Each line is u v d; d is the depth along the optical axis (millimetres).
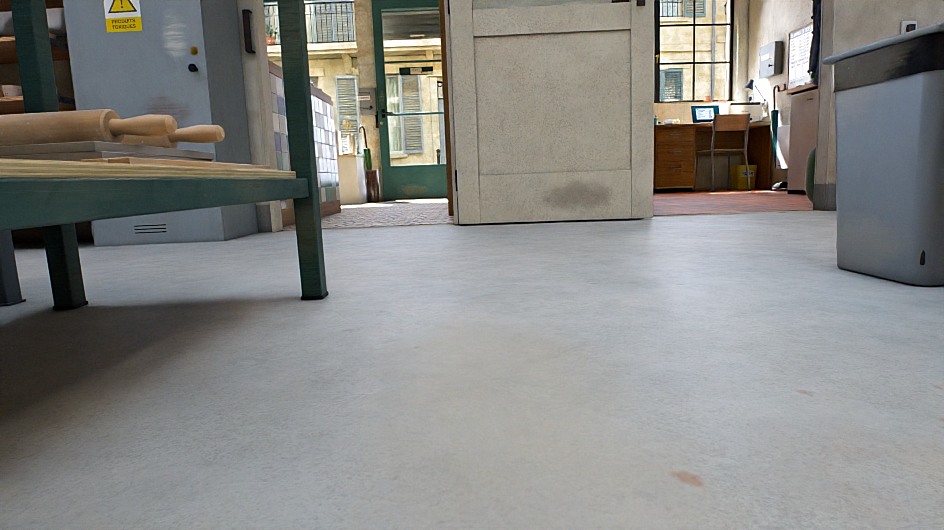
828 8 2611
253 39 2534
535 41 2464
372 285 1171
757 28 6019
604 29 2429
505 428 476
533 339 735
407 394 560
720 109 6125
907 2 2573
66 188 398
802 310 828
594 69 2470
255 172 816
